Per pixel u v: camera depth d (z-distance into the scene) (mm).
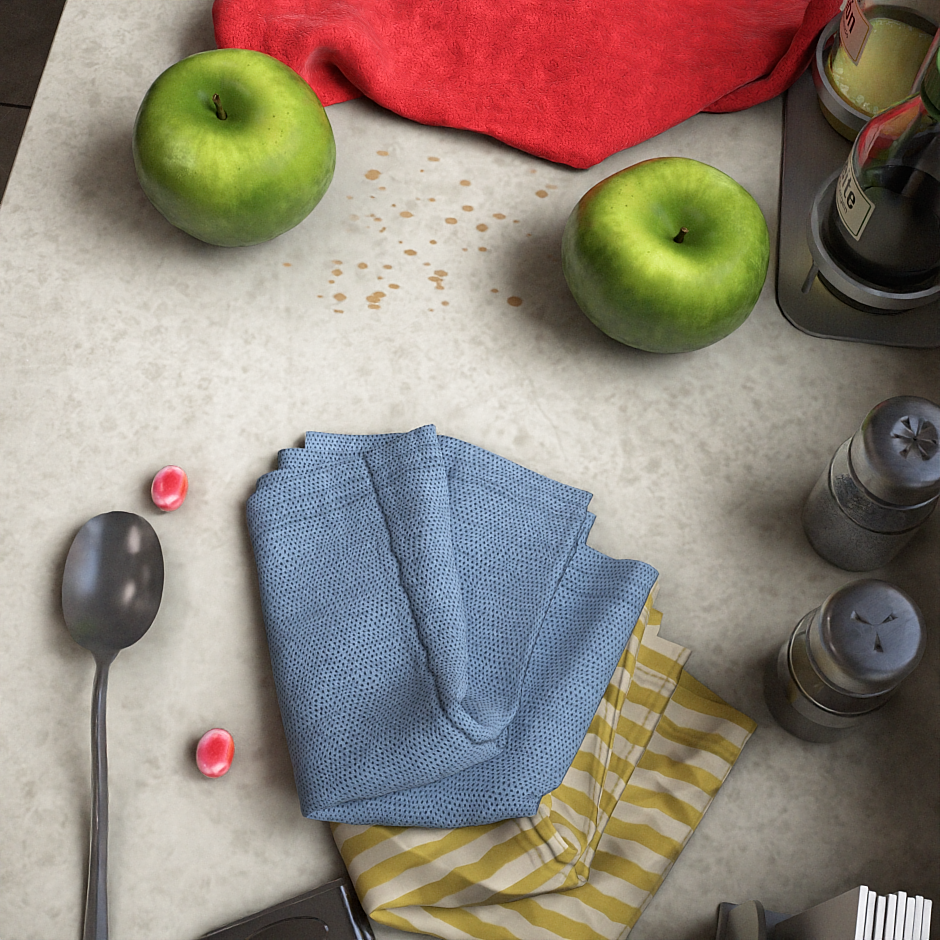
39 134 670
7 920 546
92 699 554
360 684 551
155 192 609
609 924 539
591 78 660
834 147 671
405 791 538
